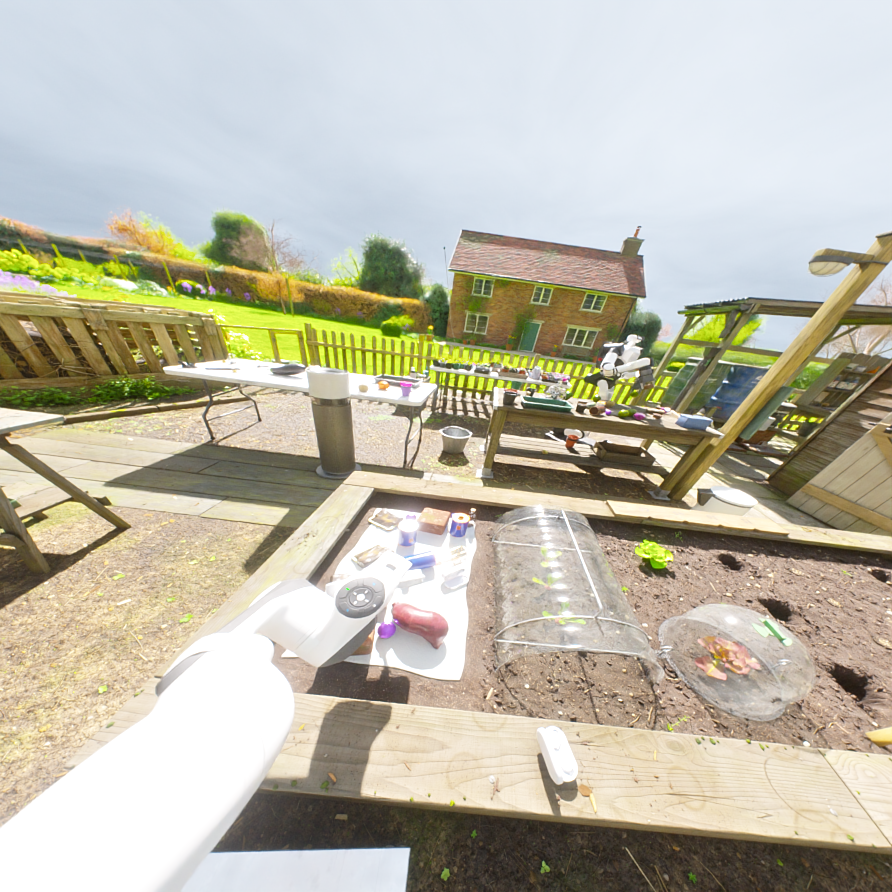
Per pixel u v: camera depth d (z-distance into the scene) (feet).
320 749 1.564
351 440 7.048
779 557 3.975
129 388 10.361
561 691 2.152
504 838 2.475
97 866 0.457
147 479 6.350
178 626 3.686
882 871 2.572
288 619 1.425
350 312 59.542
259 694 0.835
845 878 2.505
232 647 0.995
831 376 13.399
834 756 1.822
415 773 1.526
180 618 3.779
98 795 0.525
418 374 13.897
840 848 2.555
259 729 0.756
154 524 5.197
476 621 2.570
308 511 6.047
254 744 0.724
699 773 1.668
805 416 15.081
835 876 2.507
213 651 0.967
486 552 3.370
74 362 9.373
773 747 1.825
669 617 2.864
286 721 0.845
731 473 11.155
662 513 4.173
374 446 9.386
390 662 2.175
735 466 11.961
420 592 2.761
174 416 9.542
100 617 3.675
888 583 3.911
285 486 6.755
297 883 1.561
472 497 4.038
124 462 6.826
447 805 1.442
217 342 12.137
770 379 6.387
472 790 1.496
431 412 13.584
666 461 11.483
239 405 11.260
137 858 0.485
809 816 1.563
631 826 2.398
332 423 6.447
